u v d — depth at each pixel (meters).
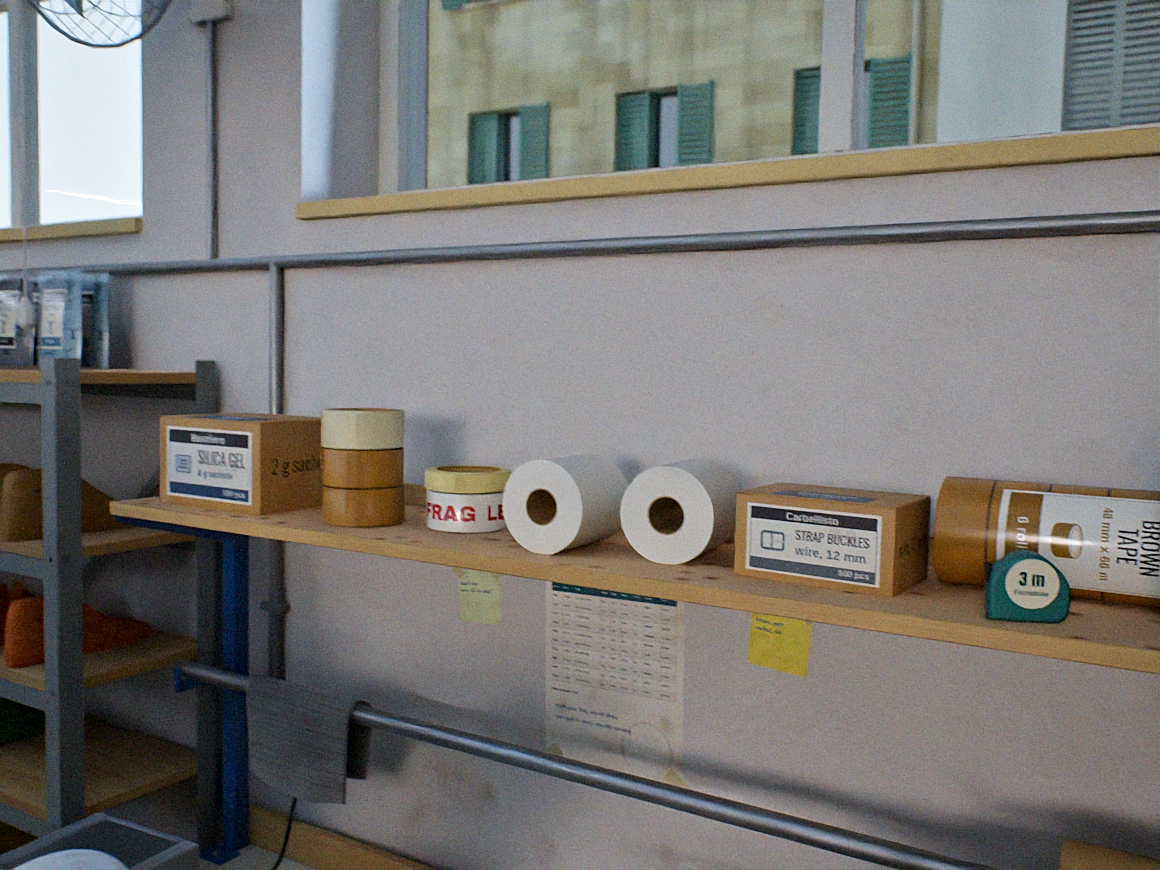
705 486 1.045
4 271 1.997
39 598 1.592
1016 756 1.089
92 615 1.657
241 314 1.682
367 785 1.583
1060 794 1.069
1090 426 1.038
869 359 1.151
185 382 1.646
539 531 1.104
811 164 1.161
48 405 1.464
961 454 1.105
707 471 1.090
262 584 1.686
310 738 1.413
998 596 0.847
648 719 1.318
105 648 1.668
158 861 1.284
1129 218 0.993
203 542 1.689
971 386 1.096
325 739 1.399
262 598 1.687
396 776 1.551
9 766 1.678
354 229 1.545
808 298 1.185
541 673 1.404
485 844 1.468
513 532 1.121
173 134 1.750
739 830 1.260
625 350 1.313
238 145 1.668
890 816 1.162
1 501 1.628
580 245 1.316
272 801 1.697
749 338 1.225
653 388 1.294
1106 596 0.906
